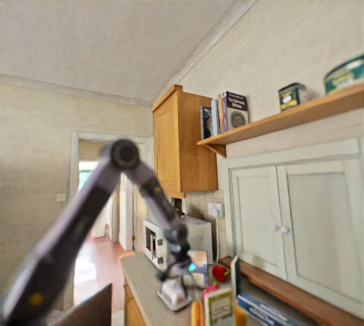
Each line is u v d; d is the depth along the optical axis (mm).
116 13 1224
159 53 1630
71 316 1098
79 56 1624
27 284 285
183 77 1909
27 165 1898
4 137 1840
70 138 2124
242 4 1170
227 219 1242
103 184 389
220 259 1176
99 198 379
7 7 1166
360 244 662
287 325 667
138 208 3230
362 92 533
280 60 955
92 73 1885
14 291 282
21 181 1858
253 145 1093
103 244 4443
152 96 2466
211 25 1349
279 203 939
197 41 1503
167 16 1261
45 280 299
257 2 1100
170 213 512
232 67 1271
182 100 1304
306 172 829
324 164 767
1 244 1730
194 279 537
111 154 402
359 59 523
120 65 1775
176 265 545
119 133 2412
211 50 1494
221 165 1341
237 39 1237
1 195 1773
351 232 690
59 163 2038
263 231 1023
